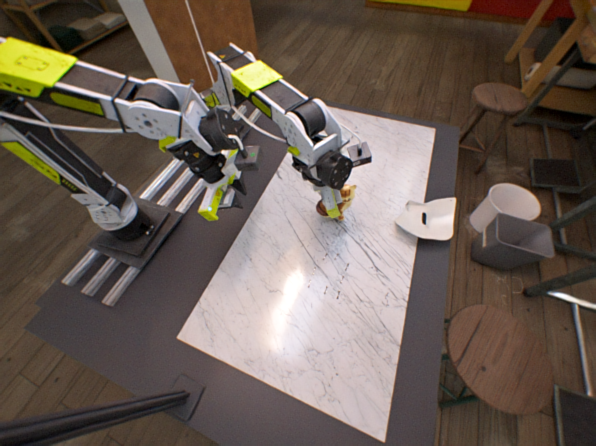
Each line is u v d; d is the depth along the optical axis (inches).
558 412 41.94
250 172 31.82
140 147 86.00
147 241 24.94
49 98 12.29
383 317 21.86
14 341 53.36
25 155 15.53
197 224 27.78
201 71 72.31
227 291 23.54
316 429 17.93
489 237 53.59
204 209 17.23
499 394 28.66
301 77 107.36
